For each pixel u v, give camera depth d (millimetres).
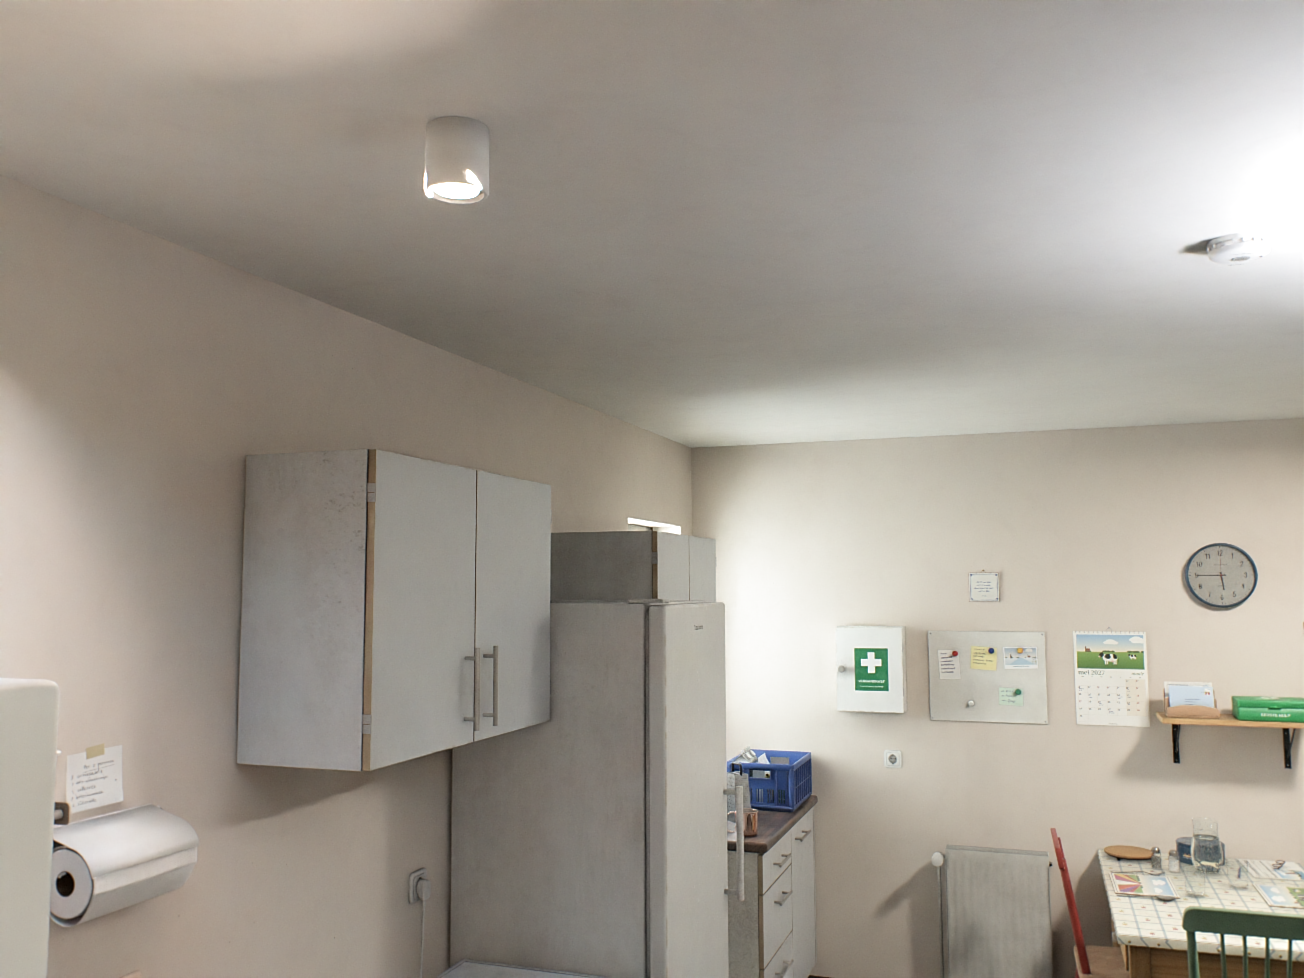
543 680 2918
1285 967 3341
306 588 2238
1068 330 2922
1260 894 3888
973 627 4844
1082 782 4641
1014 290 2523
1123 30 1341
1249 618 4483
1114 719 4616
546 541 2967
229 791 2244
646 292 2527
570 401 3976
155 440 2088
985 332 2941
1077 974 4200
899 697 4800
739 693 5174
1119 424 4643
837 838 4963
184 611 2143
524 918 2950
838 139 1665
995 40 1364
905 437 5016
